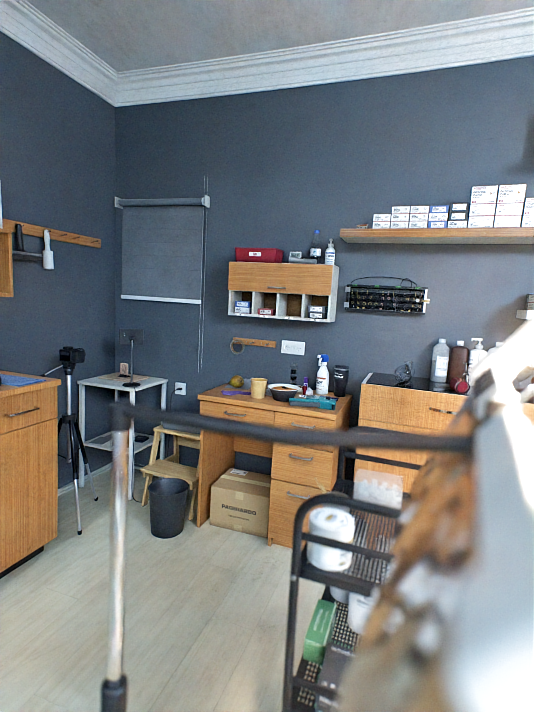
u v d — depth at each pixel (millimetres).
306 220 2533
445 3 1953
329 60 2349
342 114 2401
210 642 1662
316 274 2356
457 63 2176
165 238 2852
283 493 2219
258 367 2740
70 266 2659
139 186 2900
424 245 2326
